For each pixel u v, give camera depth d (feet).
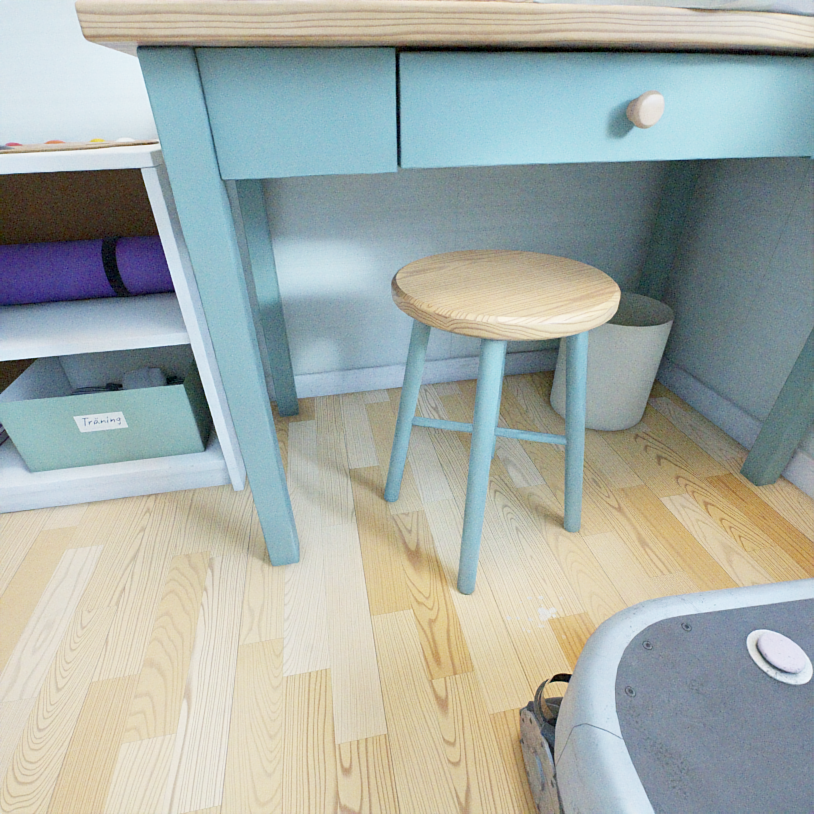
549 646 2.187
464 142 1.633
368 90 1.509
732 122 1.770
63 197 2.939
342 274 3.624
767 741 1.104
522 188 3.526
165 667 2.122
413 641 2.220
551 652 2.162
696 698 1.191
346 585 2.490
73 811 1.668
